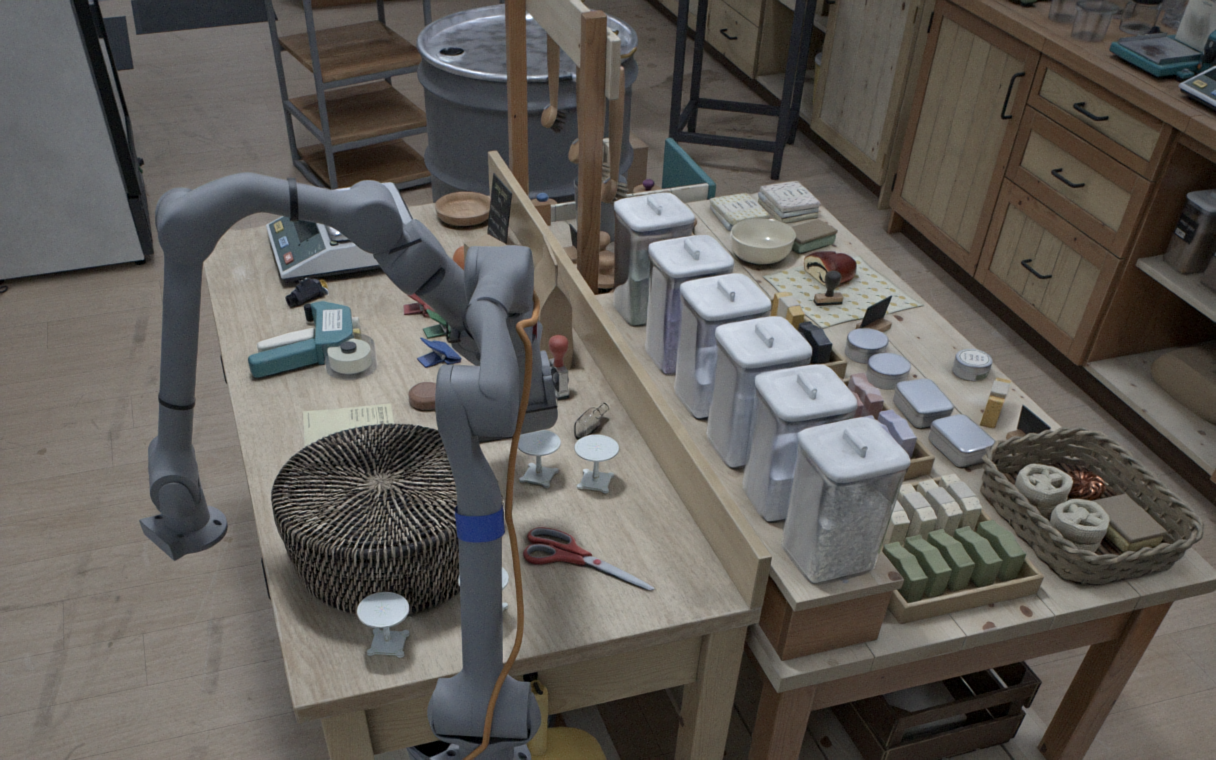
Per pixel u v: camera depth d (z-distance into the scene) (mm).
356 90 4492
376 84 4535
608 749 2189
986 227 3602
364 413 1820
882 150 4160
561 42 1979
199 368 3567
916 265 4001
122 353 3632
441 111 3069
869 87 4161
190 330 1376
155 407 3418
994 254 3603
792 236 2352
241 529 3017
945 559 1651
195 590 2852
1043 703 2573
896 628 1618
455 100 2986
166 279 1338
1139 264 3096
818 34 4920
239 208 1279
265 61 5458
